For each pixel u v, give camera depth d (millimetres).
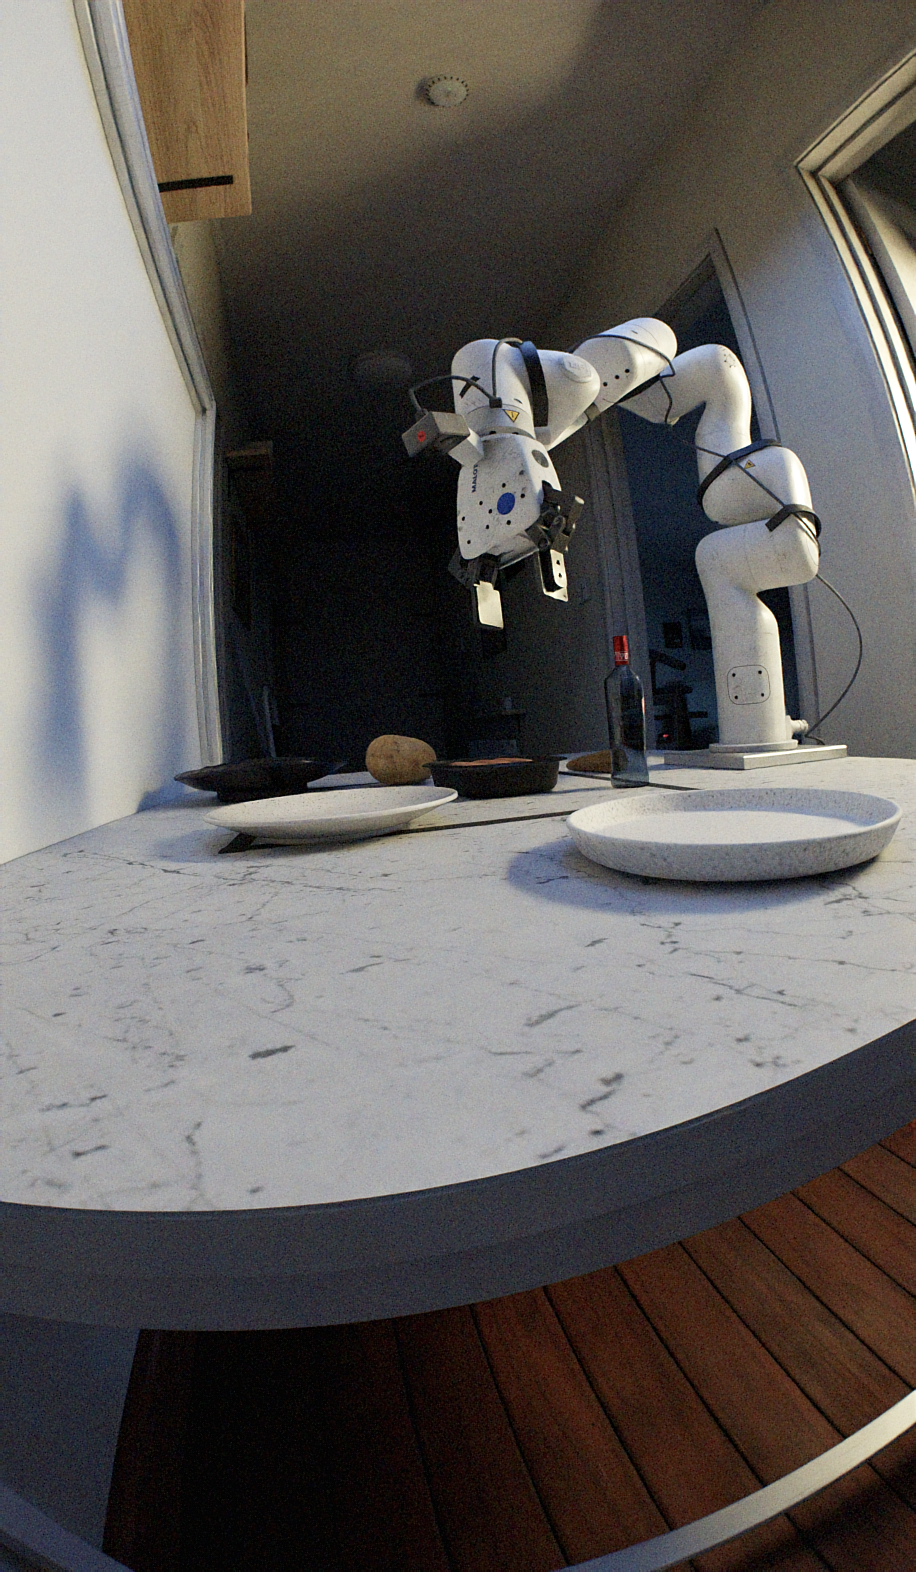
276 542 4521
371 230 1465
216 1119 97
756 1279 603
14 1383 210
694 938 175
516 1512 301
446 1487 341
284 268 1593
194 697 1128
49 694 484
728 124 820
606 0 574
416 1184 80
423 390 2595
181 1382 441
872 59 393
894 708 905
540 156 1164
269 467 2070
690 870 224
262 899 264
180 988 161
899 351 749
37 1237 65
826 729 1084
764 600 6436
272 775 736
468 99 937
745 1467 305
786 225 825
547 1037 126
